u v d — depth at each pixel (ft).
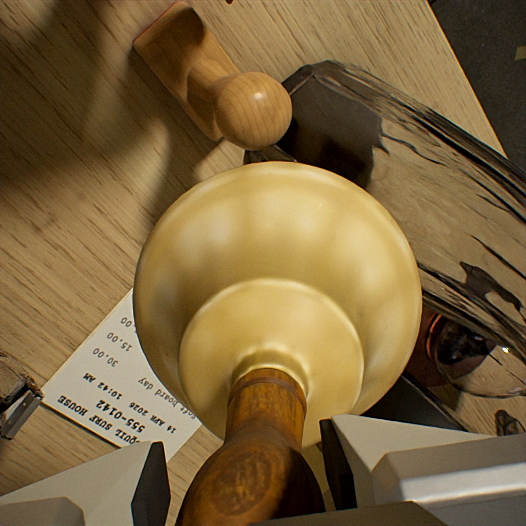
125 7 1.359
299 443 0.615
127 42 1.386
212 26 1.443
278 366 0.687
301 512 0.486
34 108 1.360
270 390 0.649
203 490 0.502
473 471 0.276
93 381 1.627
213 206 0.858
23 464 1.645
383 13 1.591
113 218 1.511
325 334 0.727
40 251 1.472
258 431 0.581
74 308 1.551
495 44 6.005
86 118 1.408
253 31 1.482
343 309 0.744
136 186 1.505
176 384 0.904
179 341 0.780
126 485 0.420
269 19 1.487
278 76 1.544
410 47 1.653
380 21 1.595
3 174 1.382
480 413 2.264
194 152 1.530
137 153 1.479
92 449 1.708
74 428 1.666
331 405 0.741
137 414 1.711
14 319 1.504
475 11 5.798
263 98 1.258
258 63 1.514
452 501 0.272
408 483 0.276
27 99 1.349
